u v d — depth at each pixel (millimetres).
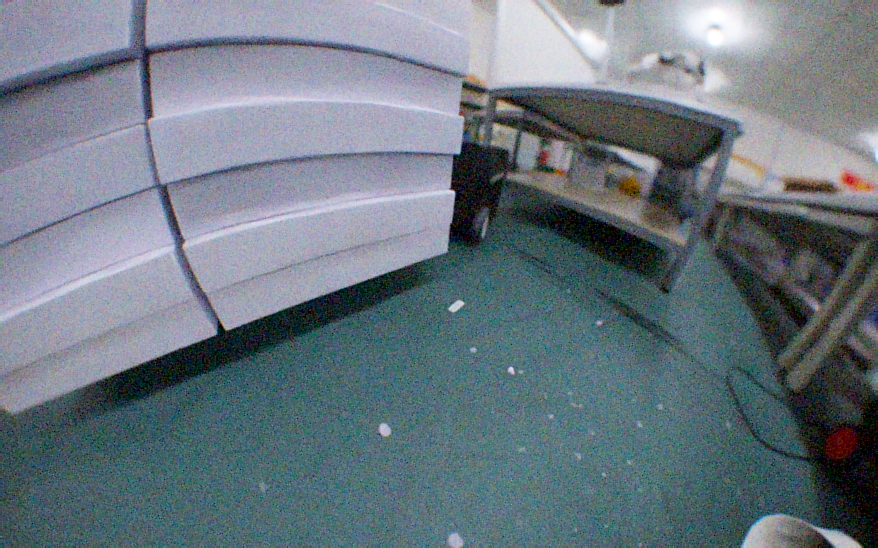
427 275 706
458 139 469
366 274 475
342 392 347
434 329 513
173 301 202
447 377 406
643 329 552
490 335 512
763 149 2320
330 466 235
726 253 1781
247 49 159
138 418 146
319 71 243
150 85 92
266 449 225
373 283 639
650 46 2583
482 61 3911
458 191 817
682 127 693
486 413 346
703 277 966
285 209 313
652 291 755
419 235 533
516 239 1046
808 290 1359
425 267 746
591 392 381
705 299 735
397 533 173
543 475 250
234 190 242
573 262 901
